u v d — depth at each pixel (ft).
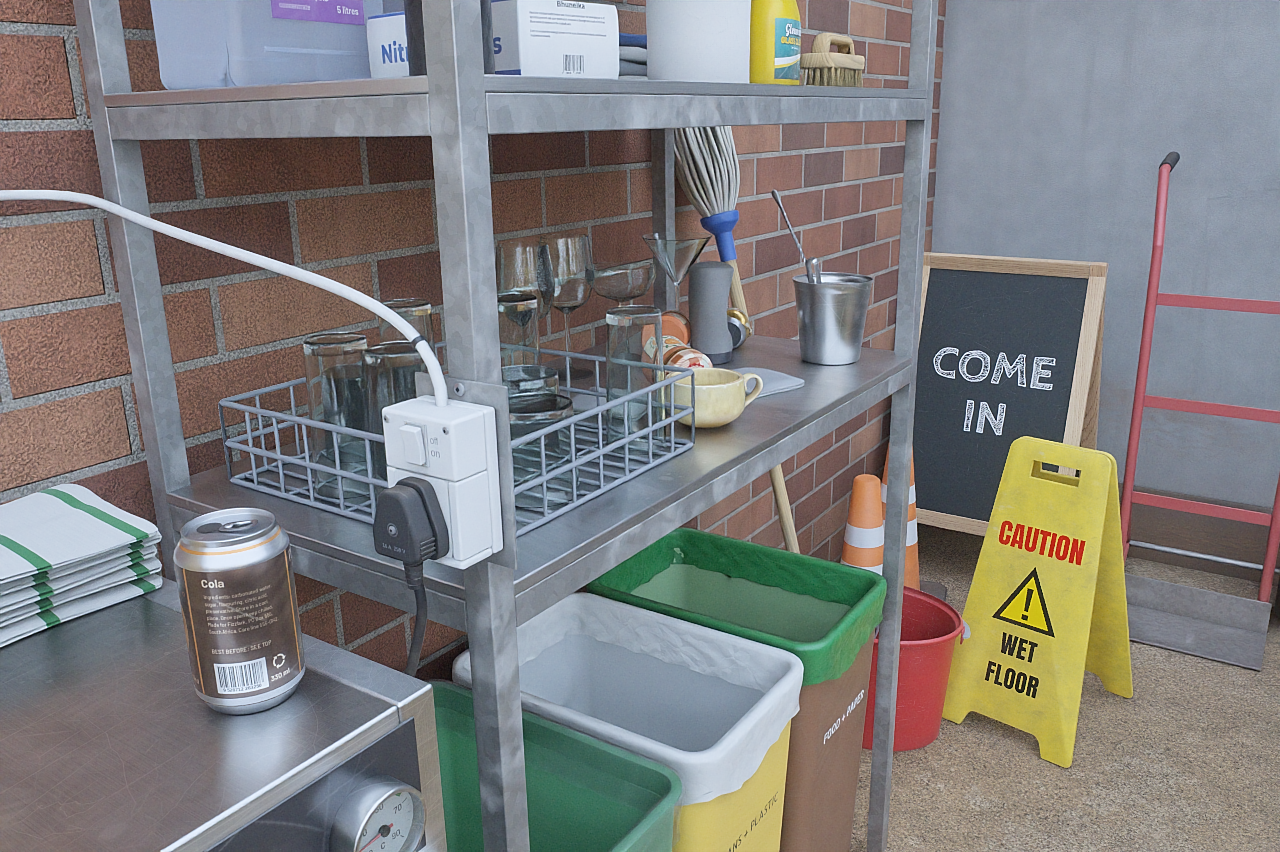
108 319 3.371
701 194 5.830
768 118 3.406
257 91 2.582
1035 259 8.827
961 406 9.193
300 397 4.067
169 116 2.814
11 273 3.098
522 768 2.776
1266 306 7.772
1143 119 8.892
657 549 5.843
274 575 1.982
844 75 4.441
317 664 2.216
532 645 4.981
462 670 4.482
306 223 3.969
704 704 4.865
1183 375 9.218
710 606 5.968
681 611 4.980
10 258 3.089
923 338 9.394
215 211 3.638
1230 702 7.391
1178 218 8.930
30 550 2.409
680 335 4.852
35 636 2.358
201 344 3.669
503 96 2.333
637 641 5.011
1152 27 8.681
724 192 5.864
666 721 5.022
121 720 2.017
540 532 2.947
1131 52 8.816
